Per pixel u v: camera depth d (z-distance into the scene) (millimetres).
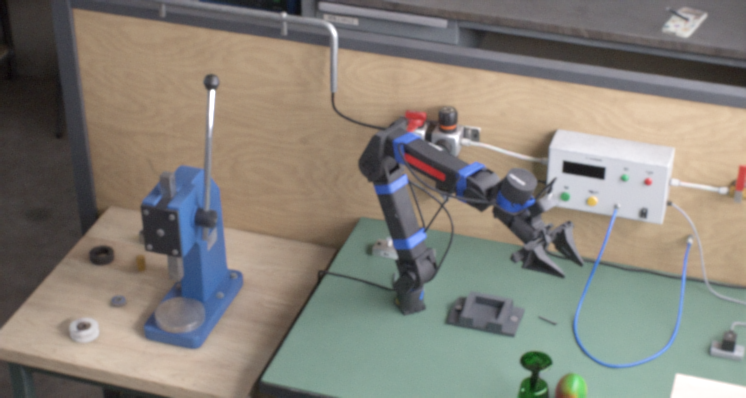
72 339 3276
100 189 3738
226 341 3273
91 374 3208
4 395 4244
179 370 3188
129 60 3495
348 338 3106
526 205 2857
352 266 3329
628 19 4304
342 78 3332
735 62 4199
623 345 3087
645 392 2959
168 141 3587
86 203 3760
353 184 3478
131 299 3406
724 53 4158
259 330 3307
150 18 3403
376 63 3283
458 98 3263
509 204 2846
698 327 3140
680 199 3219
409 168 2905
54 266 4790
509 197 2836
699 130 3117
